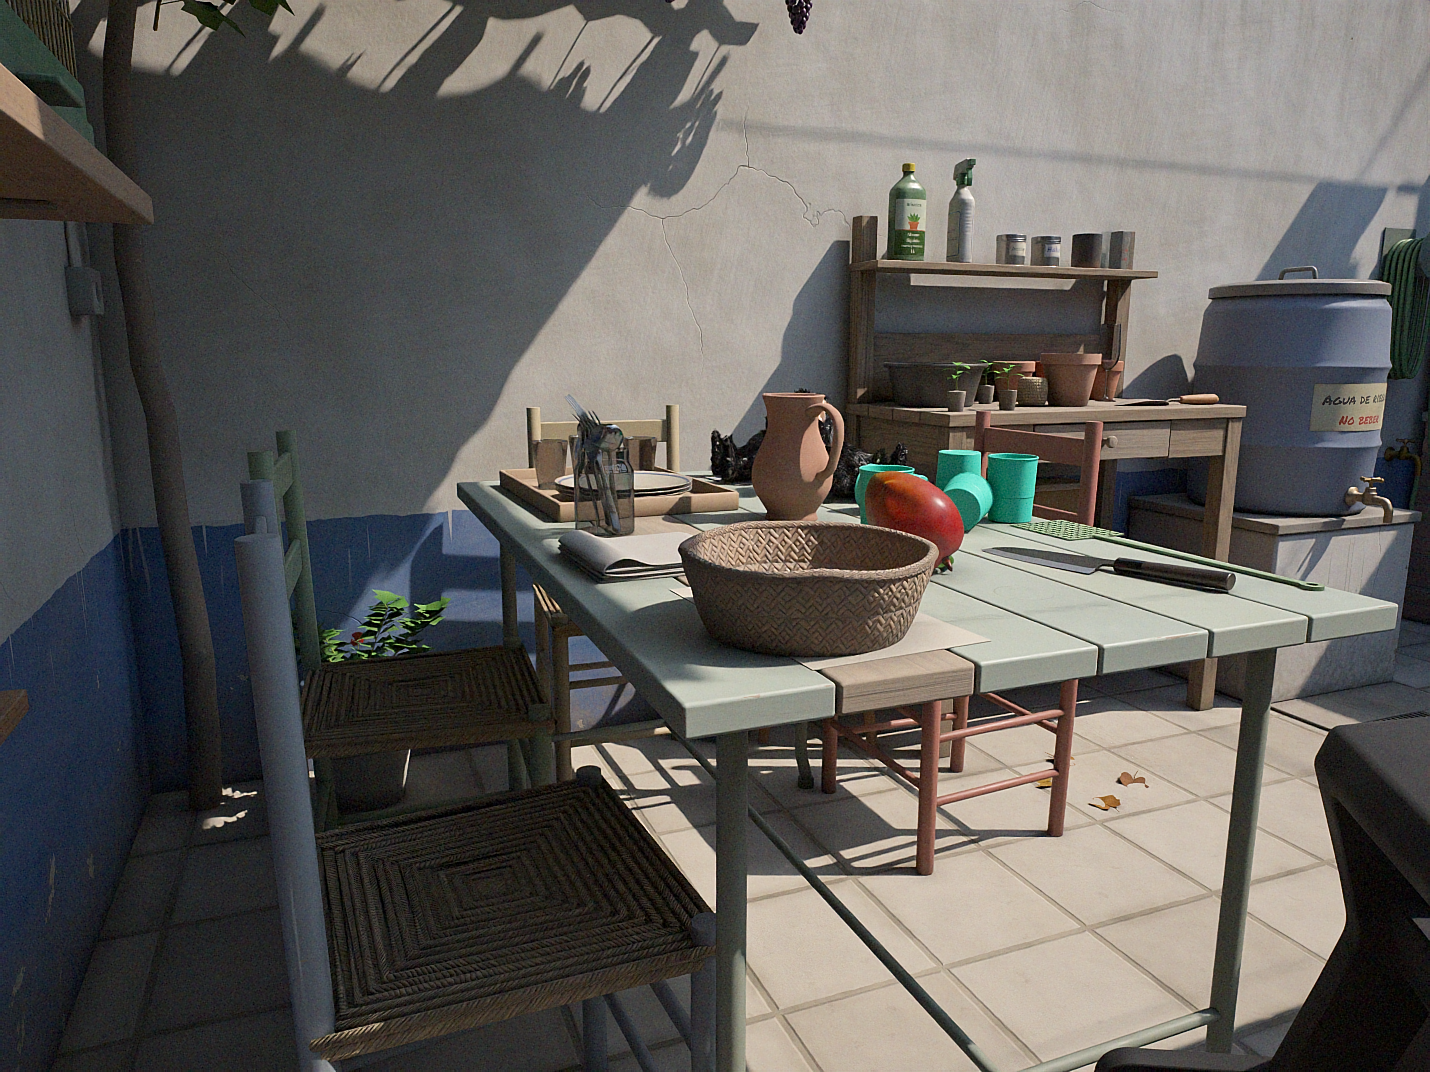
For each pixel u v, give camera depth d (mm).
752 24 2429
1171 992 1551
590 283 2392
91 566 1826
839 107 2554
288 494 1664
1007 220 2806
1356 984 388
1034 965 1617
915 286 2732
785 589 809
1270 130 3114
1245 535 2770
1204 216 3075
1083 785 2281
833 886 1852
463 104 2214
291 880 779
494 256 2297
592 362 2428
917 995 1198
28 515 1466
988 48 2686
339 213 2158
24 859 1335
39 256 1629
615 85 2332
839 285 2644
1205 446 2583
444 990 873
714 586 845
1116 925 1730
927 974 1593
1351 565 2812
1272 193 3163
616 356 2448
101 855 1743
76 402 1804
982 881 1871
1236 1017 1493
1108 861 1945
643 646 873
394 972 908
